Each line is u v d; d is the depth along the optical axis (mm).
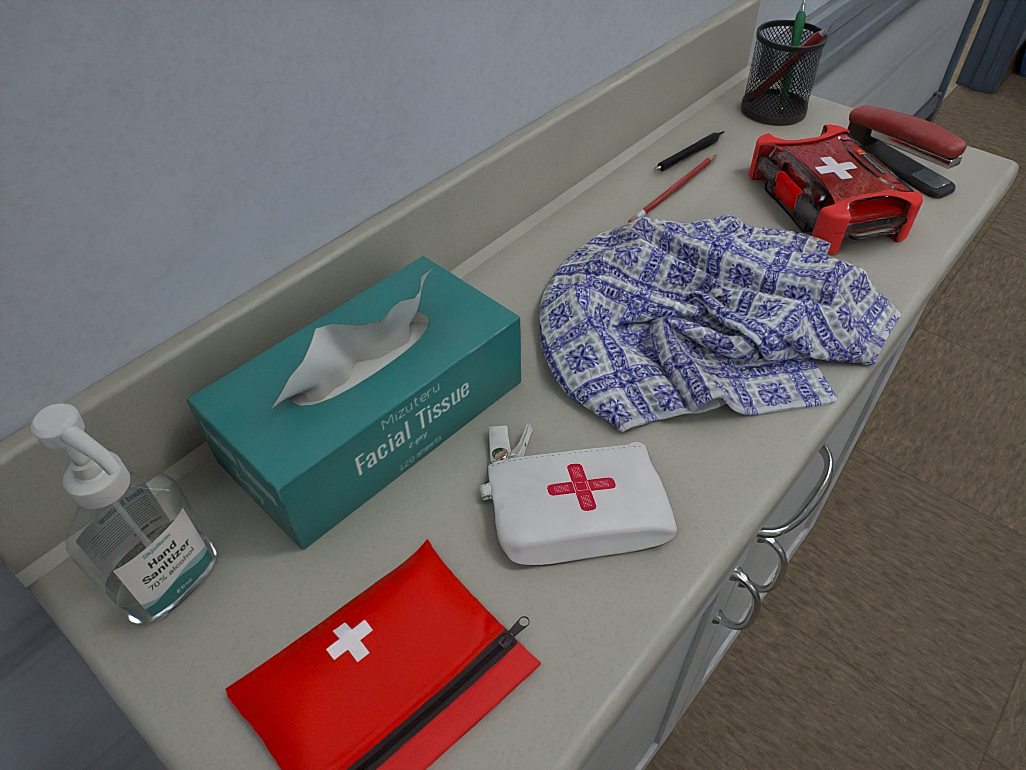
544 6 673
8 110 389
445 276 614
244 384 535
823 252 725
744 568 849
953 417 1787
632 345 658
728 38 938
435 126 641
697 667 998
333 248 601
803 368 637
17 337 450
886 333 665
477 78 652
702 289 697
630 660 470
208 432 534
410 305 550
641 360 614
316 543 531
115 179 451
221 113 483
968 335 1980
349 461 512
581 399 605
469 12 607
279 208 556
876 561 1529
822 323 632
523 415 610
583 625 487
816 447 594
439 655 465
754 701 1342
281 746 429
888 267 733
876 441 1742
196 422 569
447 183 664
